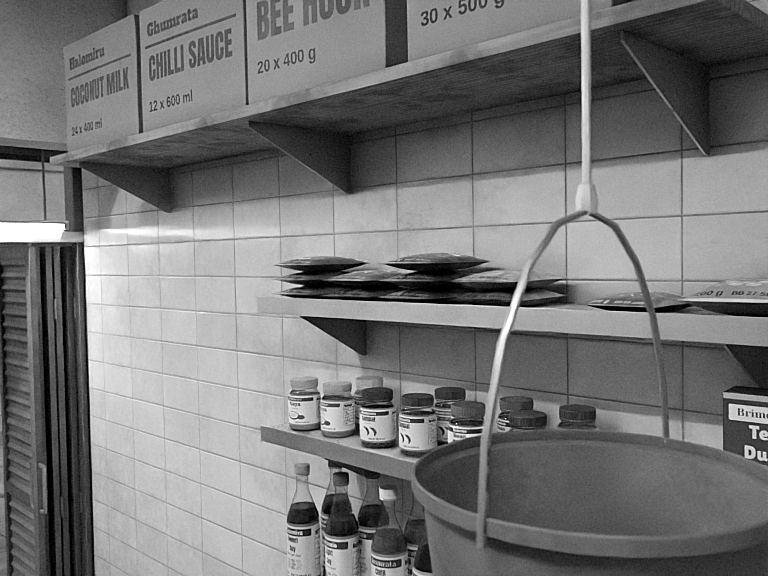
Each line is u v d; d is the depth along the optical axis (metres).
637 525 0.447
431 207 1.496
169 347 2.247
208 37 1.561
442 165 1.472
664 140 1.158
